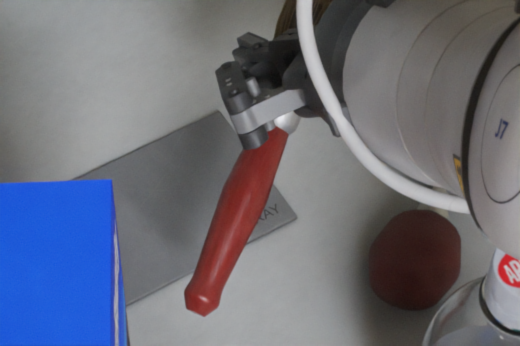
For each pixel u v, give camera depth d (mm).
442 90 461
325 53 565
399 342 781
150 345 779
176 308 793
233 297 797
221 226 678
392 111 503
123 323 498
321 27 576
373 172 538
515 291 540
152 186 837
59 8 921
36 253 441
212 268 675
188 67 895
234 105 605
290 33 638
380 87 510
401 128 499
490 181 387
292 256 814
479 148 403
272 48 642
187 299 676
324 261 812
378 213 831
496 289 547
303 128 868
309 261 812
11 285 434
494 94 397
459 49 463
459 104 443
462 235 823
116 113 873
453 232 785
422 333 784
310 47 518
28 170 848
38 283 435
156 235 817
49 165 850
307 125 869
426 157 485
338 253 815
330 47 560
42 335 424
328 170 849
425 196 527
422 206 806
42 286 434
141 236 817
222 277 677
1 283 434
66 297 432
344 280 804
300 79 597
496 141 383
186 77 891
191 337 782
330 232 823
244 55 680
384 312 792
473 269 809
